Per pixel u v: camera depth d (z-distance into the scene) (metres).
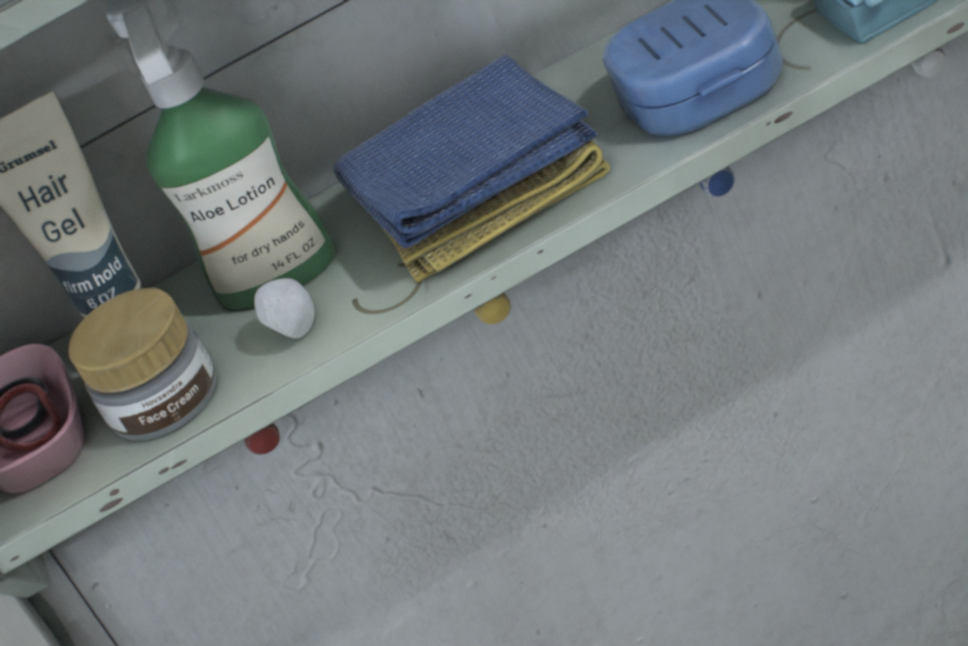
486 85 1.013
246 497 1.133
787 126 0.979
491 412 1.166
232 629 1.173
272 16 1.001
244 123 0.950
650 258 1.155
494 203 0.972
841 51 0.988
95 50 0.976
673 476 1.239
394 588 1.202
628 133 0.999
